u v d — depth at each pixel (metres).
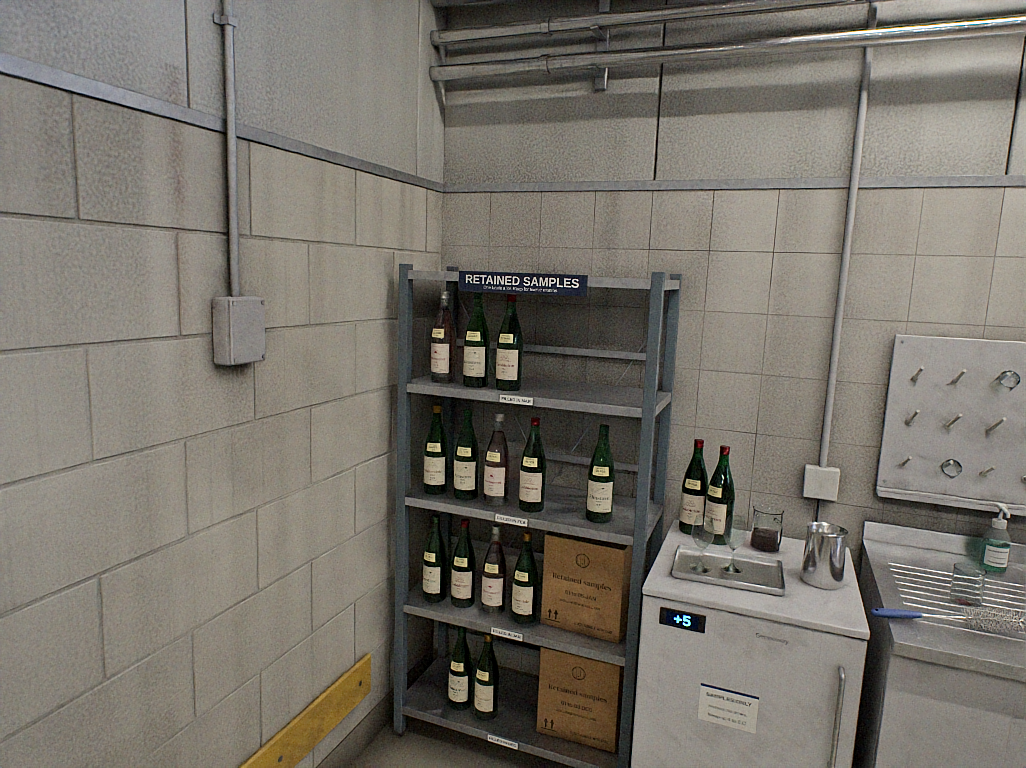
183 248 1.502
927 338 2.038
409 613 2.654
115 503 1.403
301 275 1.878
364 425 2.238
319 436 2.019
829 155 2.091
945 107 1.965
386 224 2.250
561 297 2.470
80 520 1.334
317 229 1.923
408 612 2.420
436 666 2.745
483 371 2.265
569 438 2.529
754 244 2.204
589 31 2.312
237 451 1.712
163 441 1.500
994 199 1.950
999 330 1.986
